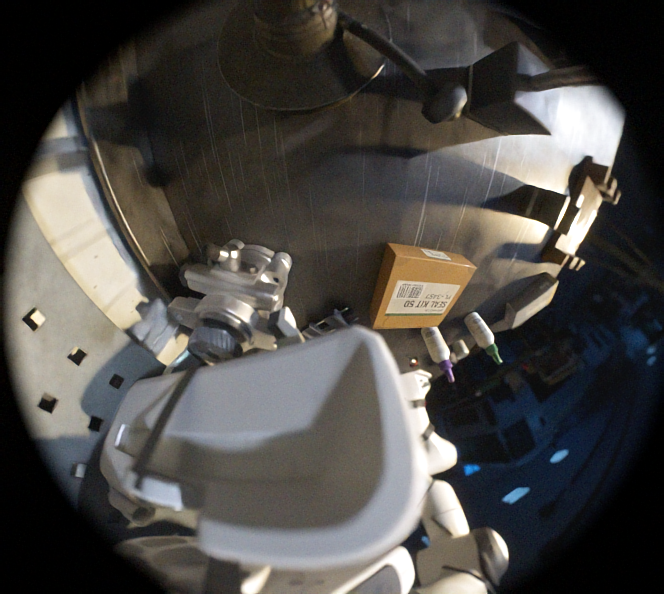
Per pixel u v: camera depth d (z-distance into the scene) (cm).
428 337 24.9
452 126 7.5
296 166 10.4
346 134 8.8
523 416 203.7
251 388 5.2
